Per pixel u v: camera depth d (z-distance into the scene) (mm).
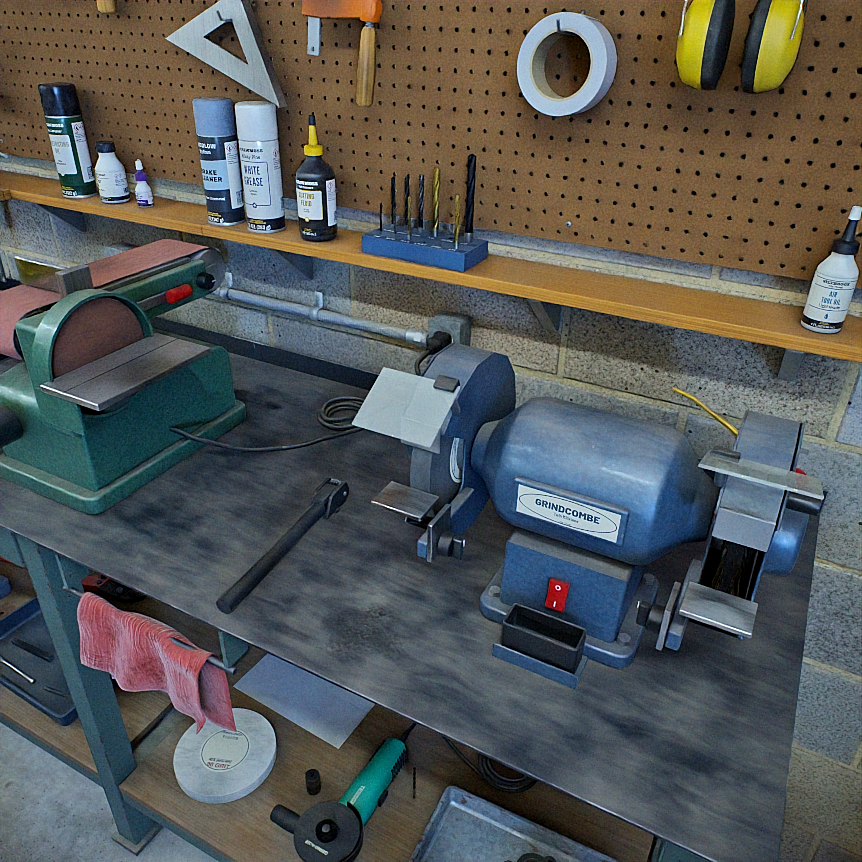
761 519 639
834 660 1199
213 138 1204
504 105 1026
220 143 1210
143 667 1021
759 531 644
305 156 1219
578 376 1189
